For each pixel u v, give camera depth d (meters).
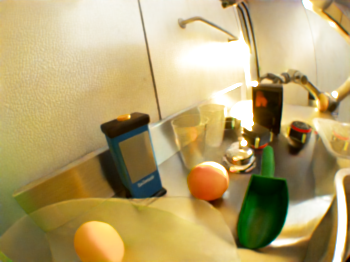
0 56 0.105
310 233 0.070
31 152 0.171
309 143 0.243
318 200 0.105
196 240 0.148
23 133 0.159
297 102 1.439
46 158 0.191
